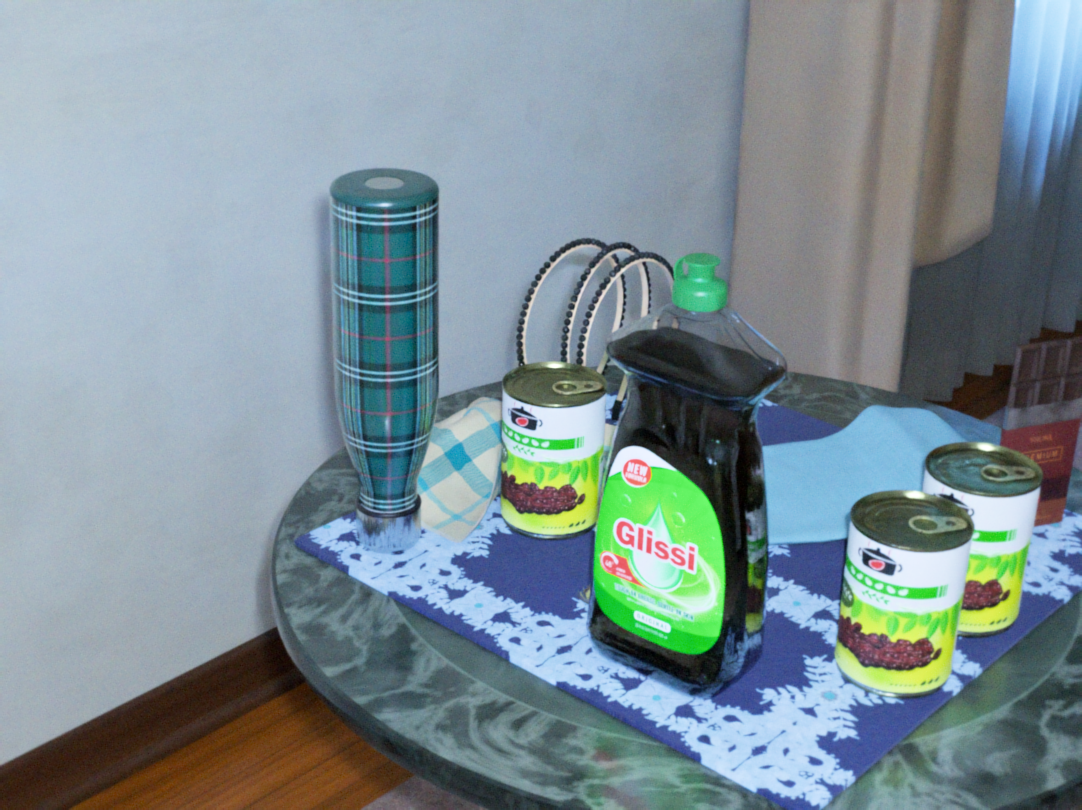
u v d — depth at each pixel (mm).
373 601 1135
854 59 2372
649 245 2544
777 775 970
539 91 2247
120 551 1943
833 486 1282
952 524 1029
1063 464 1229
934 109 2618
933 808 952
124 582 1962
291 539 1207
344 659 1072
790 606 1137
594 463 1197
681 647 1027
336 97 1979
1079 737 1017
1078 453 2866
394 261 1077
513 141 2239
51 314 1772
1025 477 1087
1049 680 1071
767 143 2558
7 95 1654
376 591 1147
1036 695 1056
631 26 2351
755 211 2616
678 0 2413
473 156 2189
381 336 1098
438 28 2070
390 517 1169
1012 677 1073
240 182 1910
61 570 1886
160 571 1999
